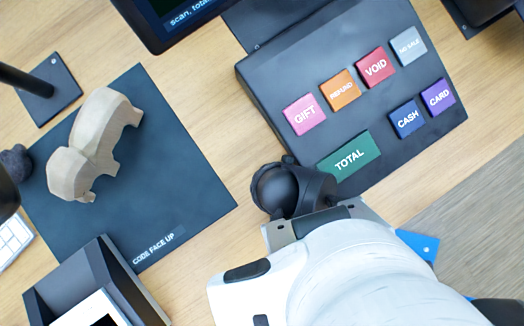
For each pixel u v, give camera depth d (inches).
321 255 8.10
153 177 19.91
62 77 19.23
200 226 20.13
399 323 5.02
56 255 20.23
